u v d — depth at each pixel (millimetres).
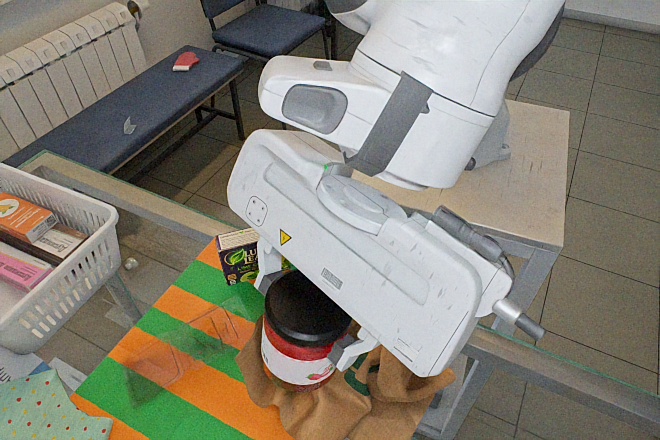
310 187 299
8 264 587
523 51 229
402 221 268
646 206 2131
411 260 263
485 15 208
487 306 254
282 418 470
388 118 226
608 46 3243
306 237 307
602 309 1747
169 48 2449
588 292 1800
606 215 2091
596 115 2647
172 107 1908
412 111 225
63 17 1874
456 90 223
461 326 251
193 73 2101
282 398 468
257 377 497
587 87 2860
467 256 258
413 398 449
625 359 1605
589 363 1595
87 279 571
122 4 2102
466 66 221
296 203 312
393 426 473
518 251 710
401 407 489
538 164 799
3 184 658
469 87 224
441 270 253
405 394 444
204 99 2045
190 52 2212
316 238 302
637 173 2293
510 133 862
